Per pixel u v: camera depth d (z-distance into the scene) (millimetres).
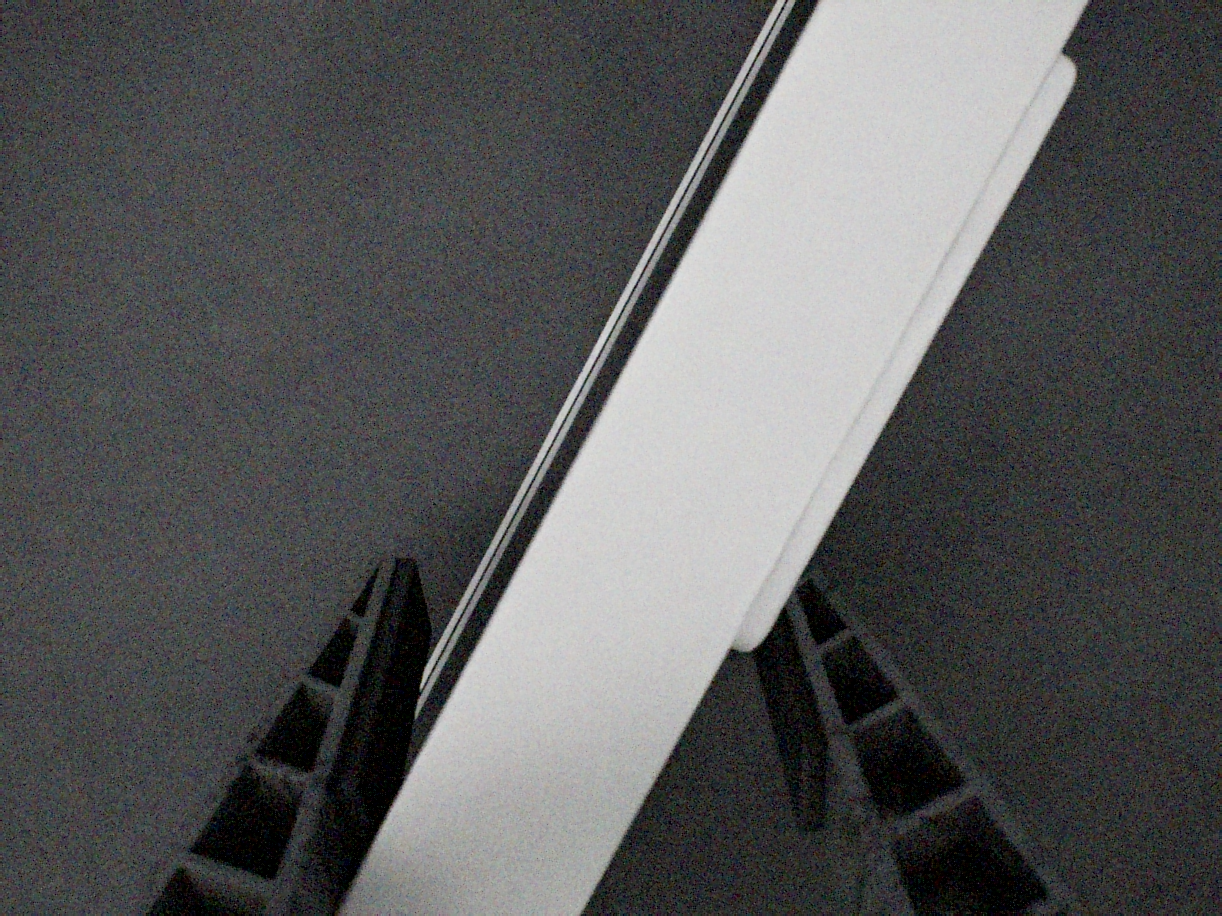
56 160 119
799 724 75
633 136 125
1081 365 135
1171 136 131
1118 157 131
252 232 122
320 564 129
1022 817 144
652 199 126
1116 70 129
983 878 67
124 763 131
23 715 128
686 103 125
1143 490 139
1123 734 144
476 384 128
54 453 124
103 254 121
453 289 126
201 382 124
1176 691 144
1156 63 130
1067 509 138
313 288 124
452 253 125
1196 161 132
